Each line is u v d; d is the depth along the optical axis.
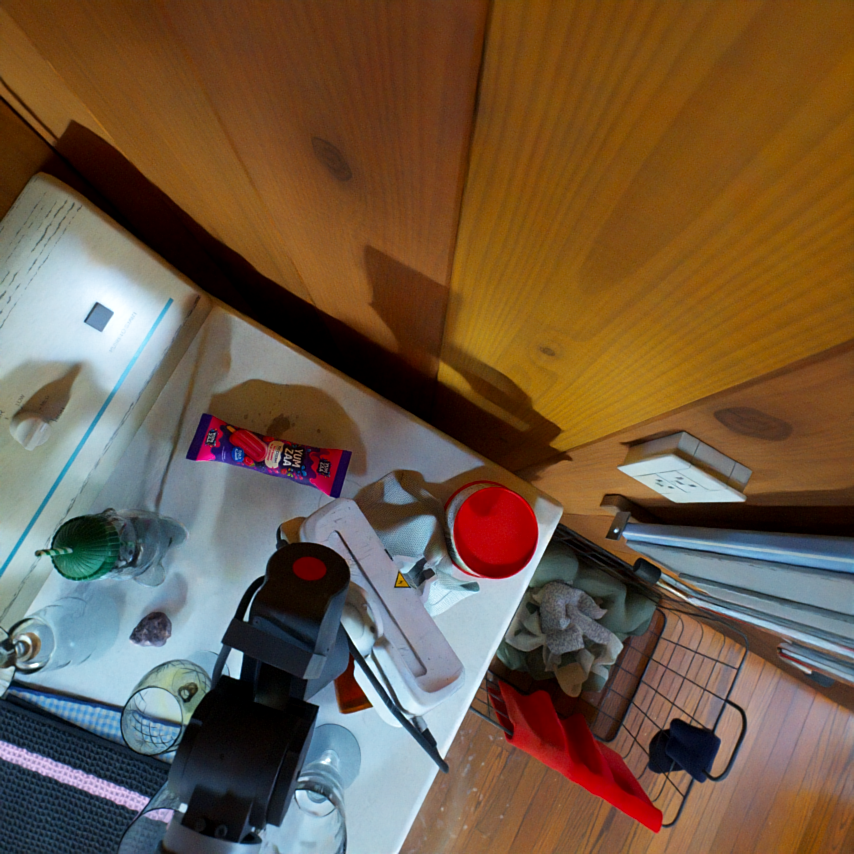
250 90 0.320
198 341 0.688
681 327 0.298
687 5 0.152
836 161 0.169
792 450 0.358
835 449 0.327
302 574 0.358
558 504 0.677
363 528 0.501
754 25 0.147
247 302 0.991
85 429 0.612
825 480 0.372
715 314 0.272
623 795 1.167
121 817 0.604
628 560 1.369
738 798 1.501
